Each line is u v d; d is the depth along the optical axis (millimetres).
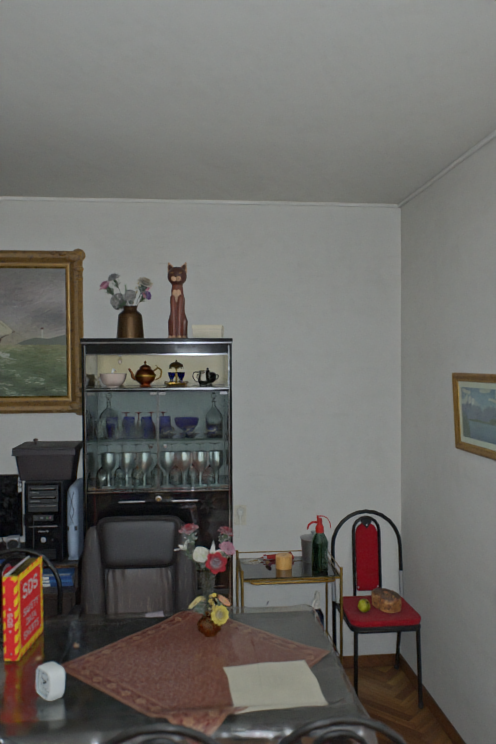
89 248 3583
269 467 3703
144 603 3008
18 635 2270
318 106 2310
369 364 3747
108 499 3207
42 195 3508
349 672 3710
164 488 3235
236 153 2826
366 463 3756
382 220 3737
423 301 3394
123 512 3215
